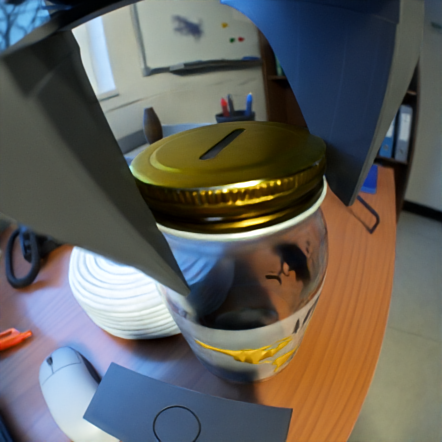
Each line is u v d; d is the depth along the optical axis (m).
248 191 0.058
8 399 0.127
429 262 1.012
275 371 0.127
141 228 0.051
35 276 0.272
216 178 0.061
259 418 0.070
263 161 0.065
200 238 0.067
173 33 0.680
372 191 0.328
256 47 1.123
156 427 0.070
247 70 1.137
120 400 0.080
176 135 0.107
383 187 0.345
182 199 0.062
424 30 0.640
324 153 0.068
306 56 0.065
